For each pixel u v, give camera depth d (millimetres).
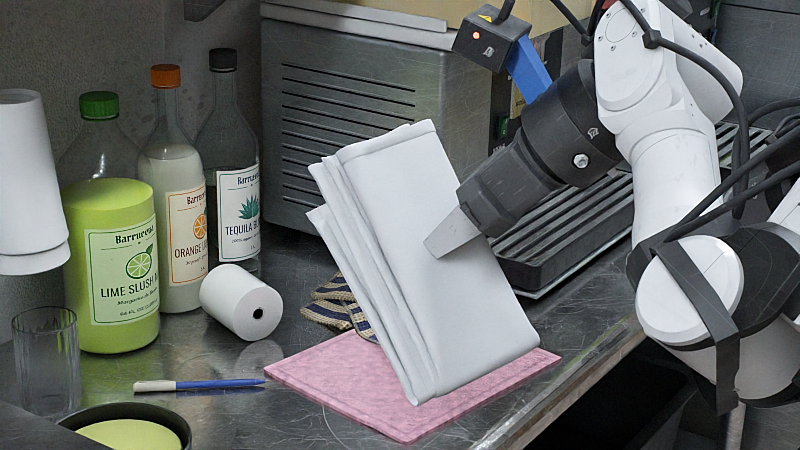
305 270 1698
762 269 823
